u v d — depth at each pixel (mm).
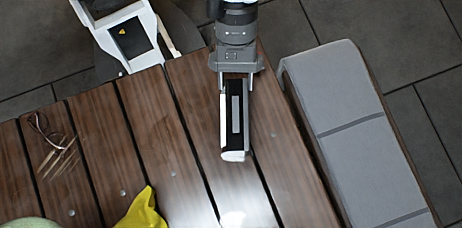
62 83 1843
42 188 989
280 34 1864
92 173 993
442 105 1777
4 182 995
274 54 1845
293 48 1849
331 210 961
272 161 988
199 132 1007
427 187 1707
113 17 1031
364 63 1339
